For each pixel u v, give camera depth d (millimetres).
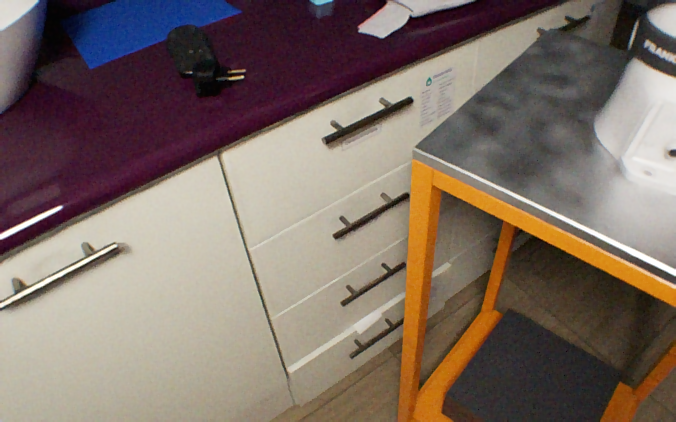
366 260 1072
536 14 936
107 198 586
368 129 836
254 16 868
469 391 989
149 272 723
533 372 1006
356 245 1012
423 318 781
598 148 532
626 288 1503
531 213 488
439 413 1061
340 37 787
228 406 1073
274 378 1122
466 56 881
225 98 682
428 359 1390
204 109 666
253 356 1018
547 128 561
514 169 515
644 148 489
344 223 917
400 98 840
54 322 665
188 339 863
